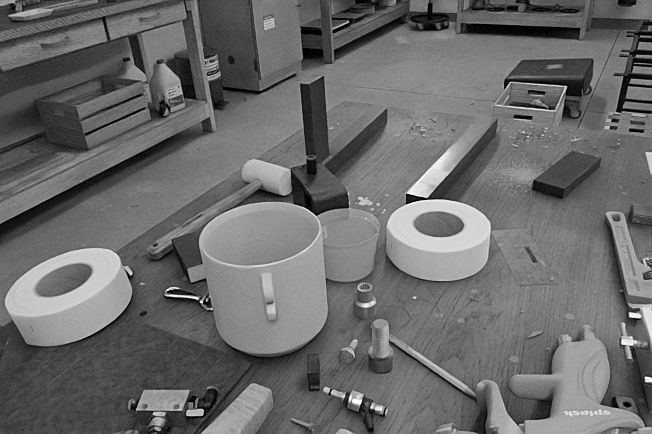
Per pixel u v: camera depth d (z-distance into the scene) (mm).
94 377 679
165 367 687
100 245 2403
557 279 797
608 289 771
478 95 3827
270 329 652
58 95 2940
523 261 840
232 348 715
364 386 646
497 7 5419
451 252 783
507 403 612
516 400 615
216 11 3973
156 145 3383
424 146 1242
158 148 3338
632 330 699
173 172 3021
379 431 591
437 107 3667
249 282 617
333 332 729
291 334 665
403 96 3907
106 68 3465
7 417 633
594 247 861
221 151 3238
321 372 669
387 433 588
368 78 4343
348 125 1385
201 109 3368
